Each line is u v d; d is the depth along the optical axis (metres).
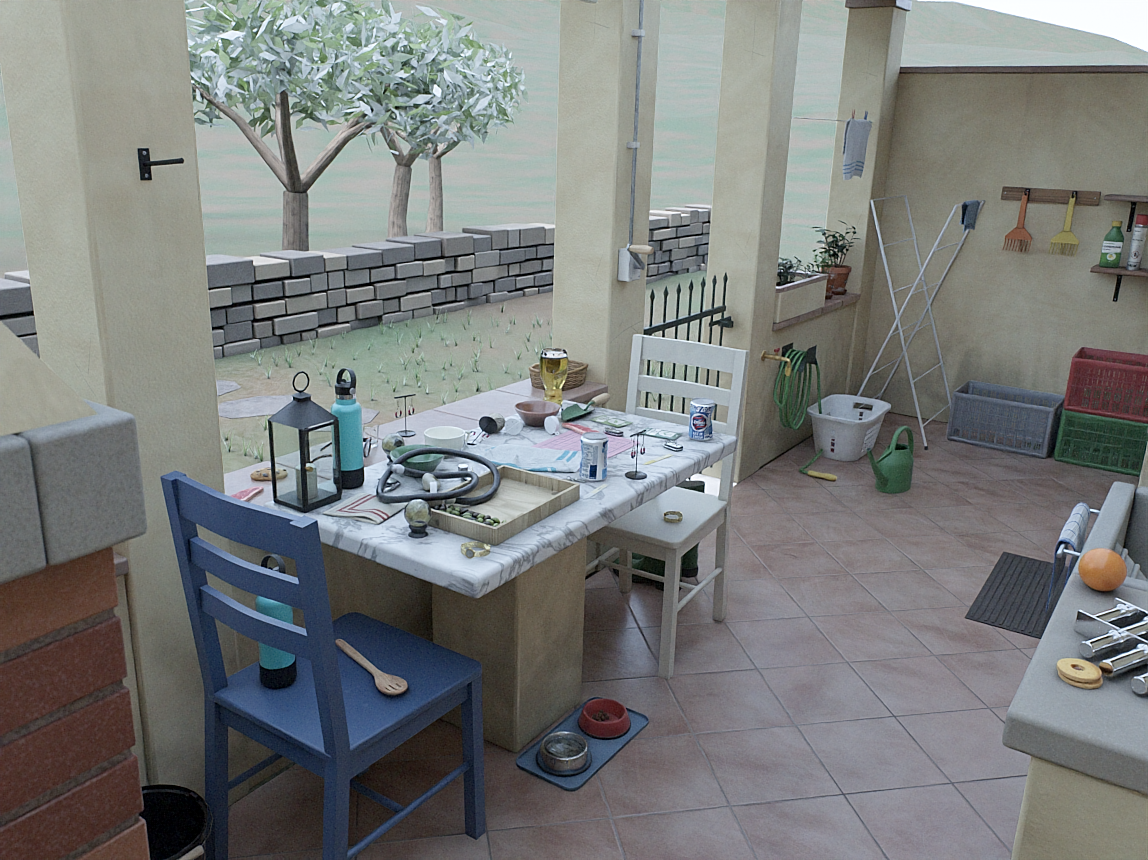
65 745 0.766
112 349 1.910
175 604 2.147
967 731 2.795
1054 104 5.106
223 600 1.925
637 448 2.497
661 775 2.563
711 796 2.488
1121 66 4.891
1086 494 4.699
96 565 0.758
